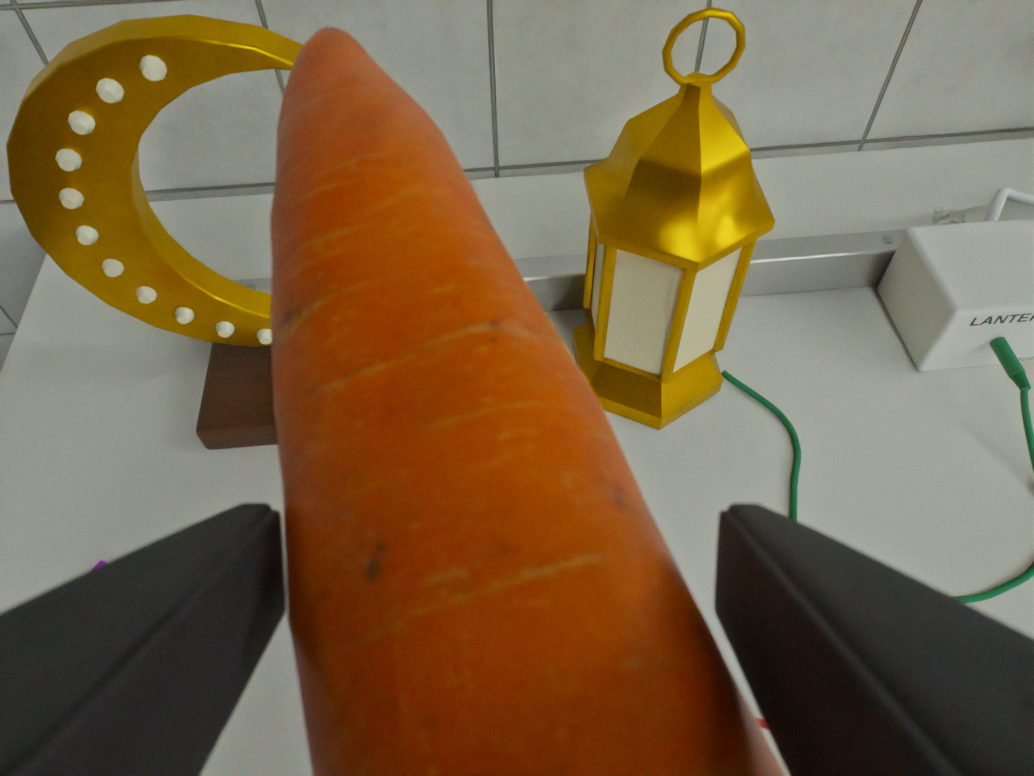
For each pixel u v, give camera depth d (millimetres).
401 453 88
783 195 603
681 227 365
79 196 358
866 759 57
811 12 548
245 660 86
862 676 59
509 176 638
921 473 454
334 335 100
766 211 378
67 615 67
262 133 586
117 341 527
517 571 78
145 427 485
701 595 413
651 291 403
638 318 422
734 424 477
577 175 623
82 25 512
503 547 80
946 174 614
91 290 408
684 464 461
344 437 92
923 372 498
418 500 84
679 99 350
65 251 386
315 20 522
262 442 469
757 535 88
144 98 325
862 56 579
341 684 79
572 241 577
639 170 359
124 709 59
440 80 564
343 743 76
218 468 466
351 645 79
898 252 508
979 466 457
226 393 472
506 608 76
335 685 79
